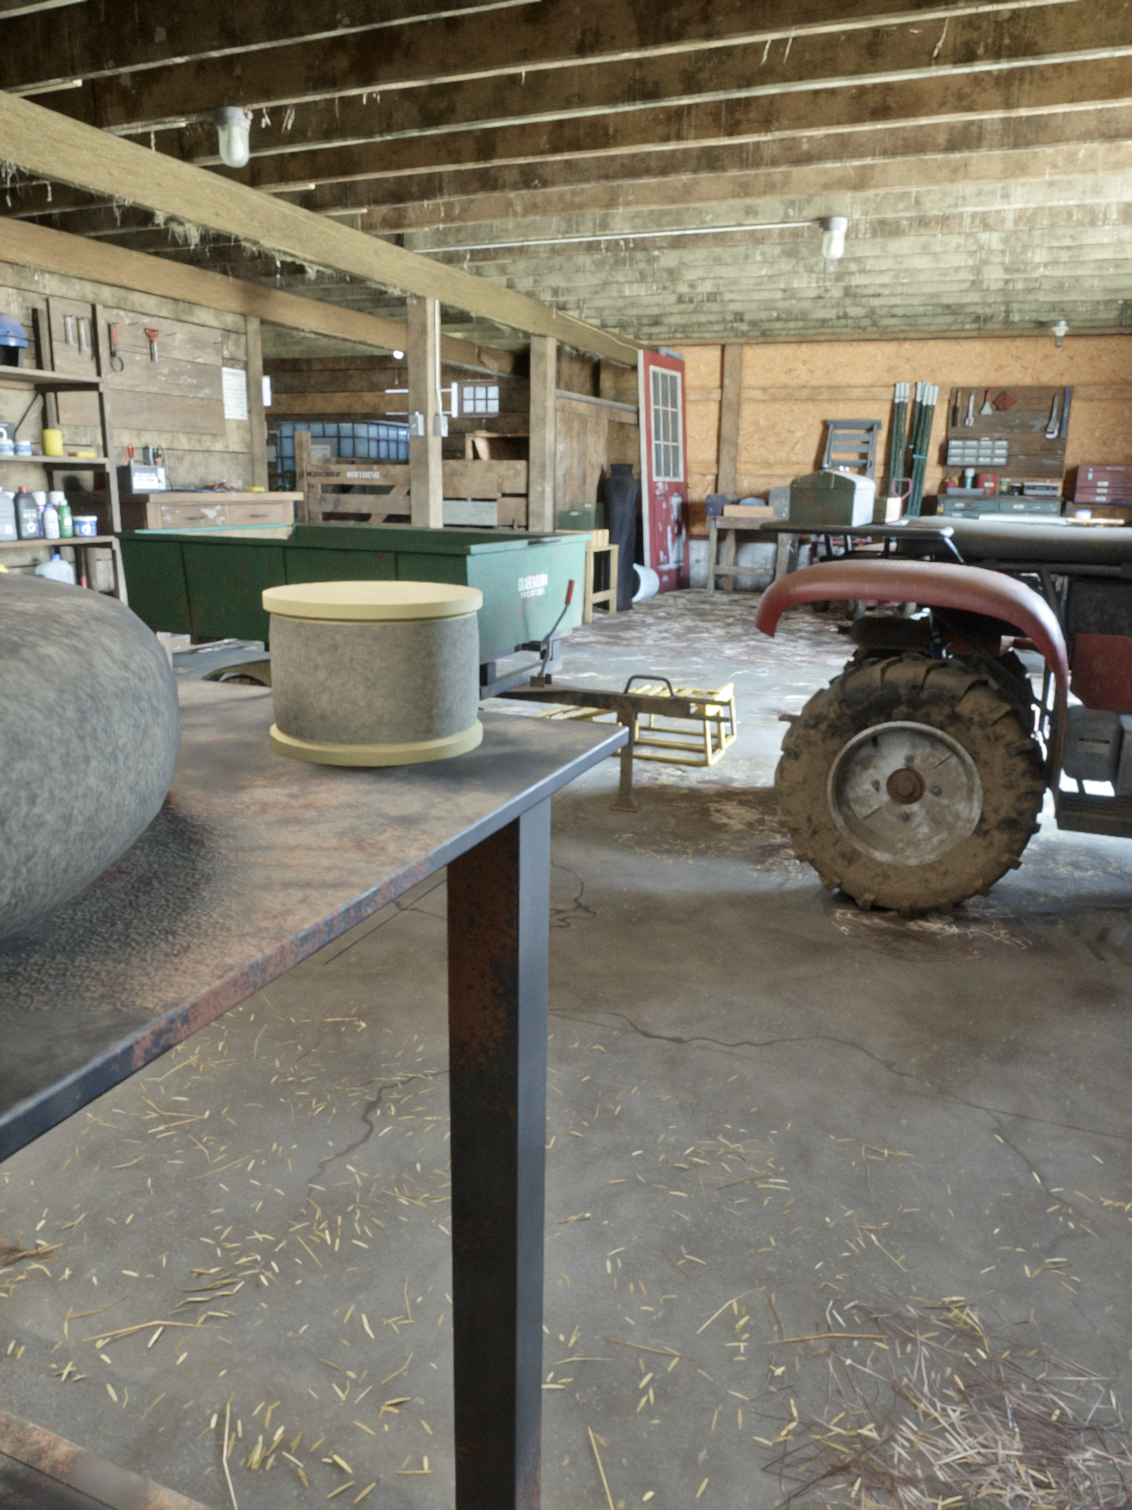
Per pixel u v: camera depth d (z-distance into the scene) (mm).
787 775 2428
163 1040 240
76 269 5023
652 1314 1253
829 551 2650
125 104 3421
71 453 4768
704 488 9477
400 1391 1138
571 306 7040
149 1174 1485
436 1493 1023
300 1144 1561
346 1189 1464
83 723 258
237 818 380
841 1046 1864
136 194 3633
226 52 2834
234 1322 1227
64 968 262
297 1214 1412
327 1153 1541
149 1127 1593
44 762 243
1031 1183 1501
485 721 540
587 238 4939
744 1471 1052
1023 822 2242
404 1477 1039
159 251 5831
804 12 2616
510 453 7866
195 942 279
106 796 266
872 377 8736
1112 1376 1171
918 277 5854
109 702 273
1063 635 2408
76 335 5077
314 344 9255
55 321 4956
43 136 3263
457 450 10319
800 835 2446
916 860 2374
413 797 409
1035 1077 1775
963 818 2358
